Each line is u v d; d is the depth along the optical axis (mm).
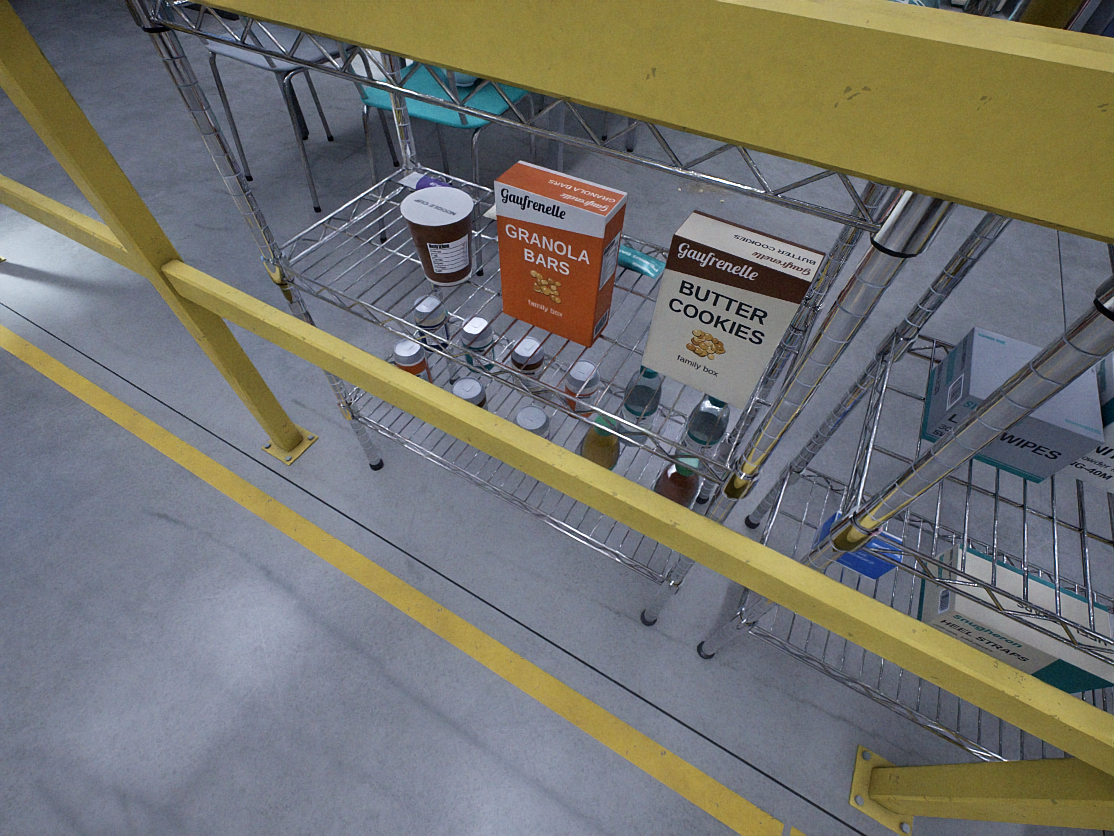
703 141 2309
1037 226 1945
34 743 875
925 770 751
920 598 809
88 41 2874
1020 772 599
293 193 1960
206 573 1060
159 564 1069
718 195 2027
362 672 954
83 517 1129
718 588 1067
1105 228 206
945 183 223
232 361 992
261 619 1007
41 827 808
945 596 748
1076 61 180
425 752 881
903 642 491
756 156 2234
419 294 1616
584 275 562
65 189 1938
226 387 1366
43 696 918
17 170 2013
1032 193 210
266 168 2069
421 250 665
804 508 1186
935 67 198
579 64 265
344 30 322
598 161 2172
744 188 330
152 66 2679
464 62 297
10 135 2185
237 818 821
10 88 599
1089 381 521
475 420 634
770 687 956
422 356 918
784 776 872
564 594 1052
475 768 869
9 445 1238
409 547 1105
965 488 1230
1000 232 540
